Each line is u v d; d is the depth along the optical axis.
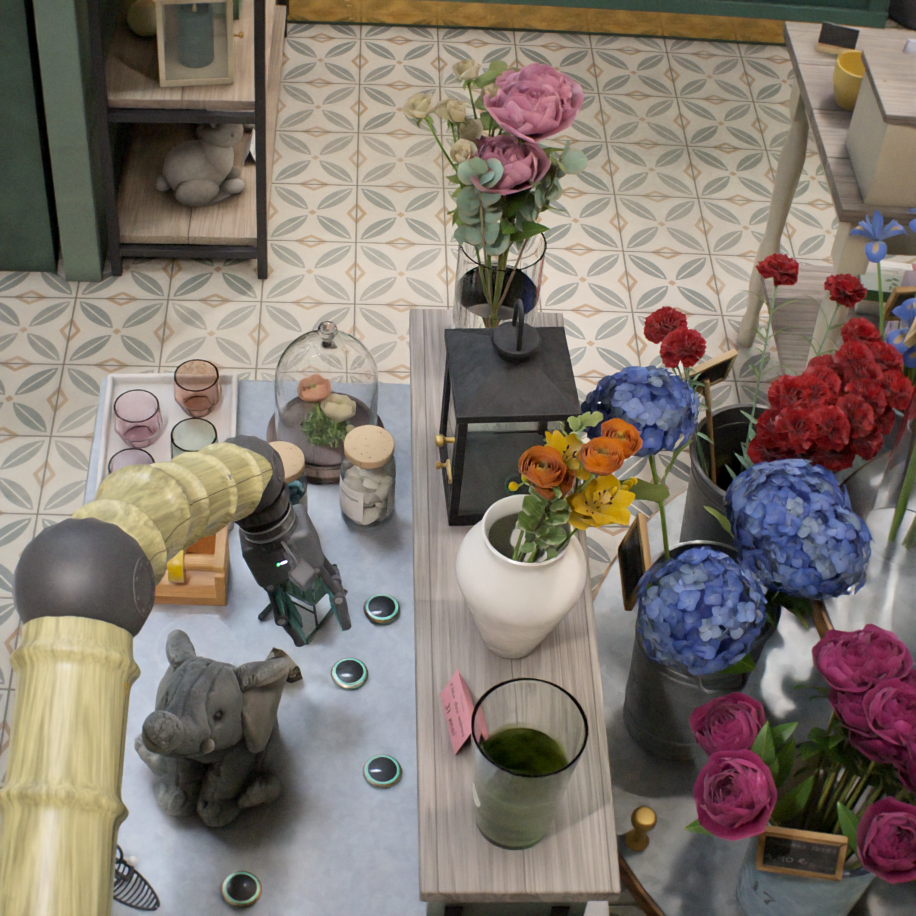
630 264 3.734
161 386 2.358
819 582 2.150
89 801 1.238
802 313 3.341
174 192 3.630
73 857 1.221
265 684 1.828
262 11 3.109
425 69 4.182
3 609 2.987
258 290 3.594
